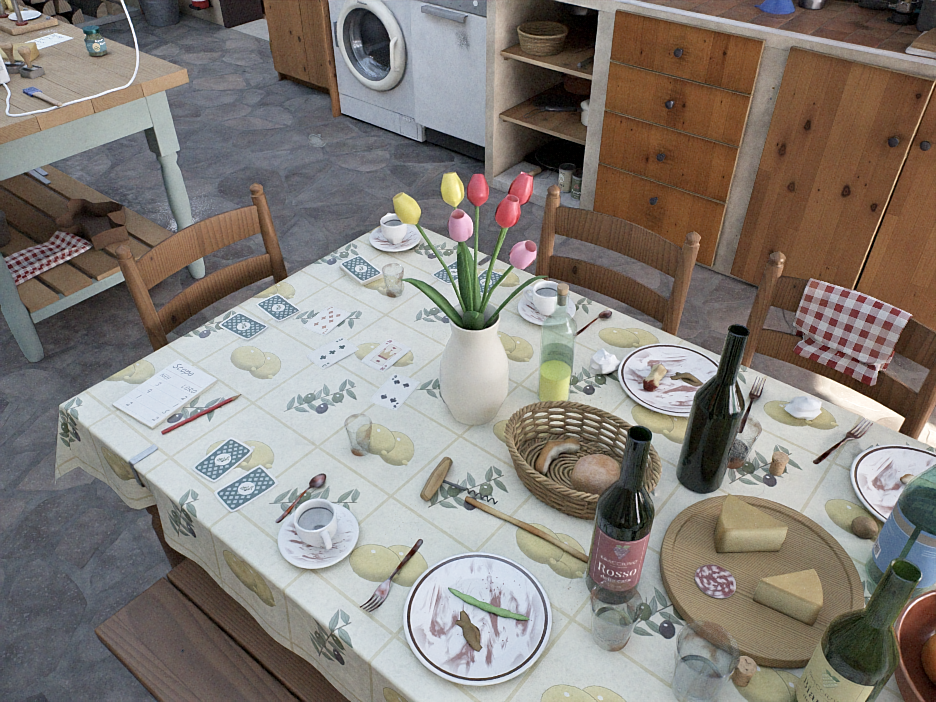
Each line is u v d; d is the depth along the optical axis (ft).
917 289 8.544
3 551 6.795
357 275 5.543
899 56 7.608
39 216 9.973
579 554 3.720
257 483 4.101
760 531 3.585
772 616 3.428
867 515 3.940
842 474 4.149
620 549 3.274
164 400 4.565
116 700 5.775
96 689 5.840
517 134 11.866
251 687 4.306
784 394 4.631
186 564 4.925
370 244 5.941
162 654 4.459
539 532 3.818
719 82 8.797
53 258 9.052
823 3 8.704
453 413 4.403
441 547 3.788
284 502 4.007
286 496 4.037
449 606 3.513
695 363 4.800
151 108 8.541
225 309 9.519
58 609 6.355
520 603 3.523
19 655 6.052
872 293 8.884
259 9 18.262
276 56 14.958
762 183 9.057
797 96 8.325
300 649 3.834
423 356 4.909
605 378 4.744
